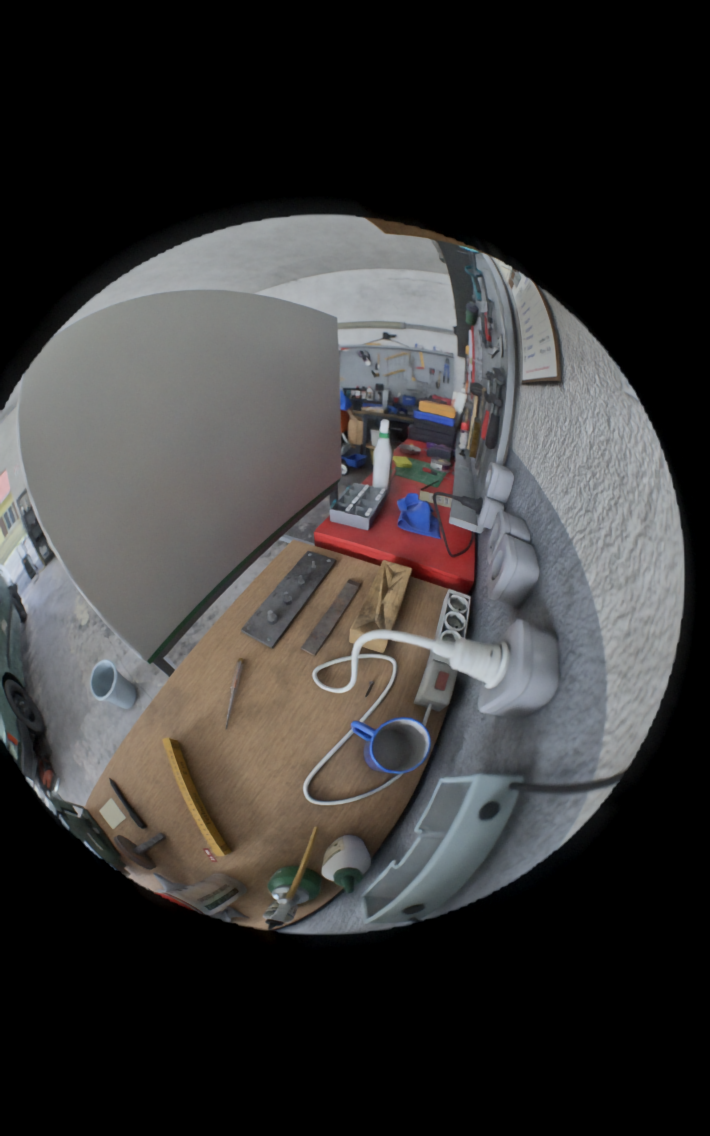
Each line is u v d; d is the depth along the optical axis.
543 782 0.057
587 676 0.075
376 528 0.683
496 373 0.291
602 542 0.089
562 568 0.155
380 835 0.195
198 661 0.430
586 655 0.085
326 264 1.142
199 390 0.431
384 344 2.401
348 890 0.058
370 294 1.702
